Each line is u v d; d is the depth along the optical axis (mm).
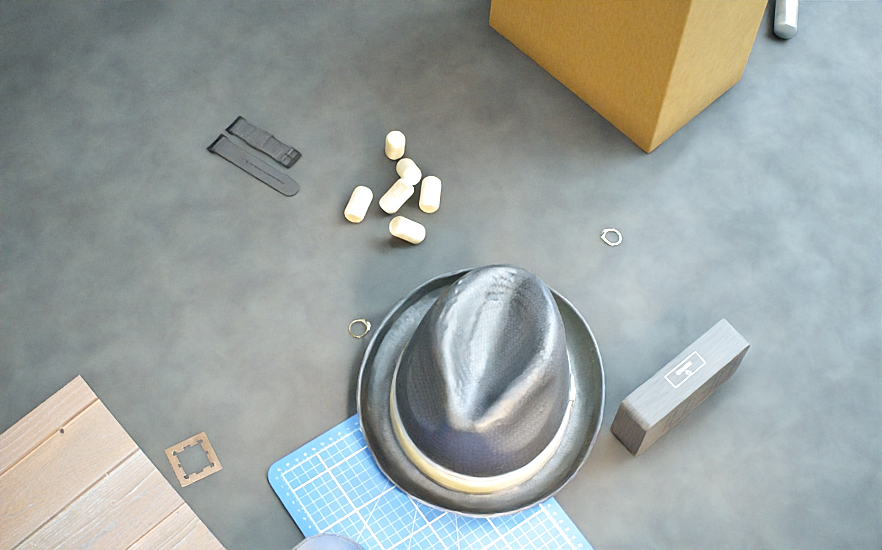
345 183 1321
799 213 1322
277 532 1105
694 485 1144
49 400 1165
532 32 1390
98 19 1445
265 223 1289
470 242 1285
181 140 1346
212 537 1097
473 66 1418
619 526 1119
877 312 1255
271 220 1292
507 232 1293
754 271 1278
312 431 1162
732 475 1150
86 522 1098
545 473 1143
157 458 1140
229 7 1460
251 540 1100
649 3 1194
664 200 1324
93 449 1139
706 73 1316
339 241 1280
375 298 1244
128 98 1377
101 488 1118
